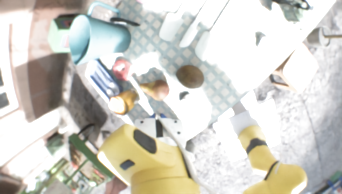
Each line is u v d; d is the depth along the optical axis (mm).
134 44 378
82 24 218
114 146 91
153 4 326
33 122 907
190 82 321
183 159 125
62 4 577
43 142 1267
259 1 286
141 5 329
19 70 417
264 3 285
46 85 970
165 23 331
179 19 322
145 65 399
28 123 748
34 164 1027
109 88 446
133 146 94
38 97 873
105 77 416
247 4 296
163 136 164
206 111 430
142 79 418
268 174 298
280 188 229
